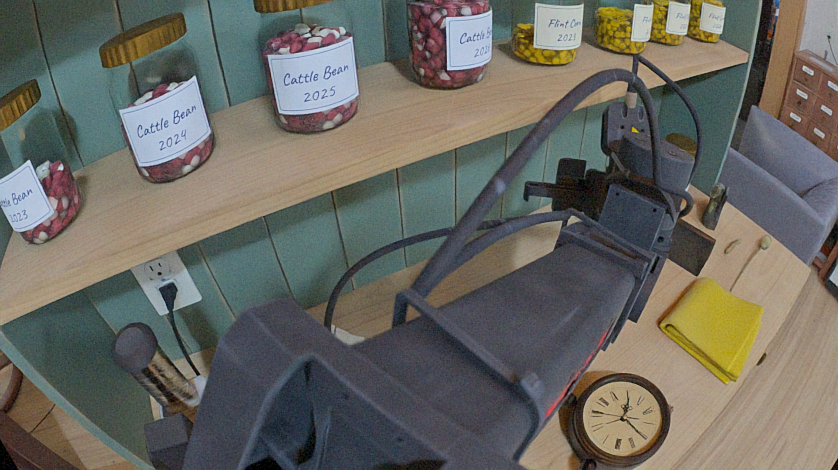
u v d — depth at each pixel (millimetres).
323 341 100
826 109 1355
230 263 516
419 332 123
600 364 531
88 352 361
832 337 1298
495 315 145
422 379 103
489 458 76
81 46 287
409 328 124
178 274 476
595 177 399
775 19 5345
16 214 215
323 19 415
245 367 92
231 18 364
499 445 89
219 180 304
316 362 94
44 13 242
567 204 428
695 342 510
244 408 90
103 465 1072
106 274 247
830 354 1231
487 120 358
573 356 133
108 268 246
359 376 92
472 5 351
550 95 393
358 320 616
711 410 441
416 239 302
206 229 278
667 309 589
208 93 393
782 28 1449
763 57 2352
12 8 213
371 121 361
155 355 226
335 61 308
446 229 296
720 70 666
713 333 517
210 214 275
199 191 294
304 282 598
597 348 202
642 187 282
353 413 88
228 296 541
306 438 116
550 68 450
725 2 588
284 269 567
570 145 739
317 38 303
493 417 95
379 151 323
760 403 1180
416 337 121
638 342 551
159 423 208
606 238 267
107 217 275
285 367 90
